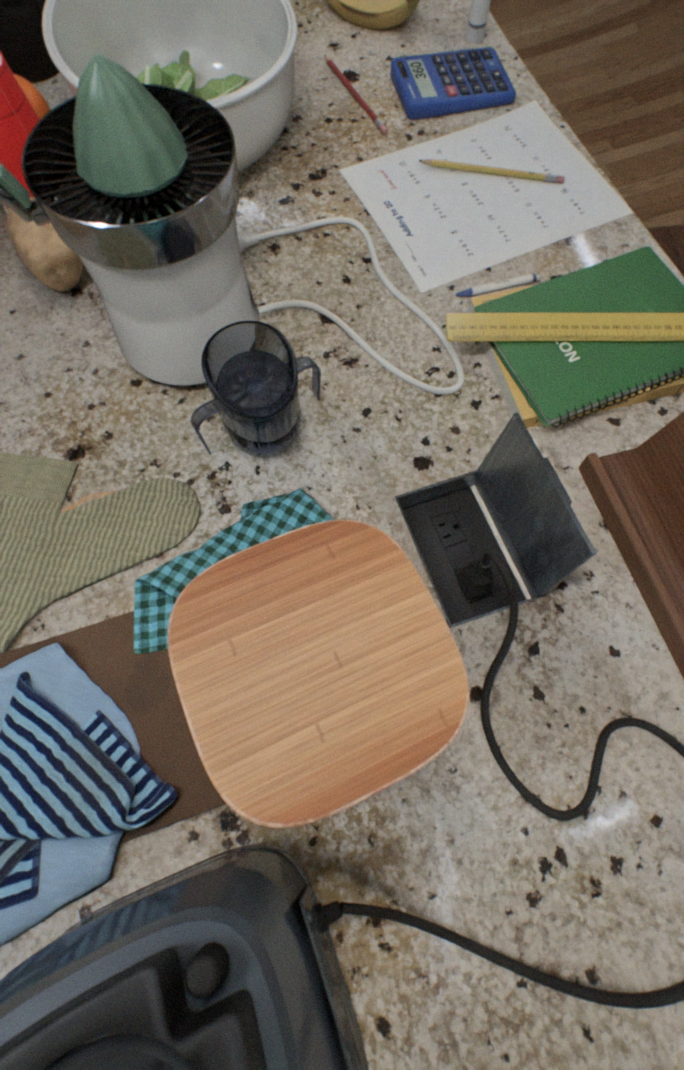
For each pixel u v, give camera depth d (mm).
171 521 541
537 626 504
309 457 574
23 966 311
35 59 1105
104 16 712
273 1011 270
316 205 715
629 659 492
